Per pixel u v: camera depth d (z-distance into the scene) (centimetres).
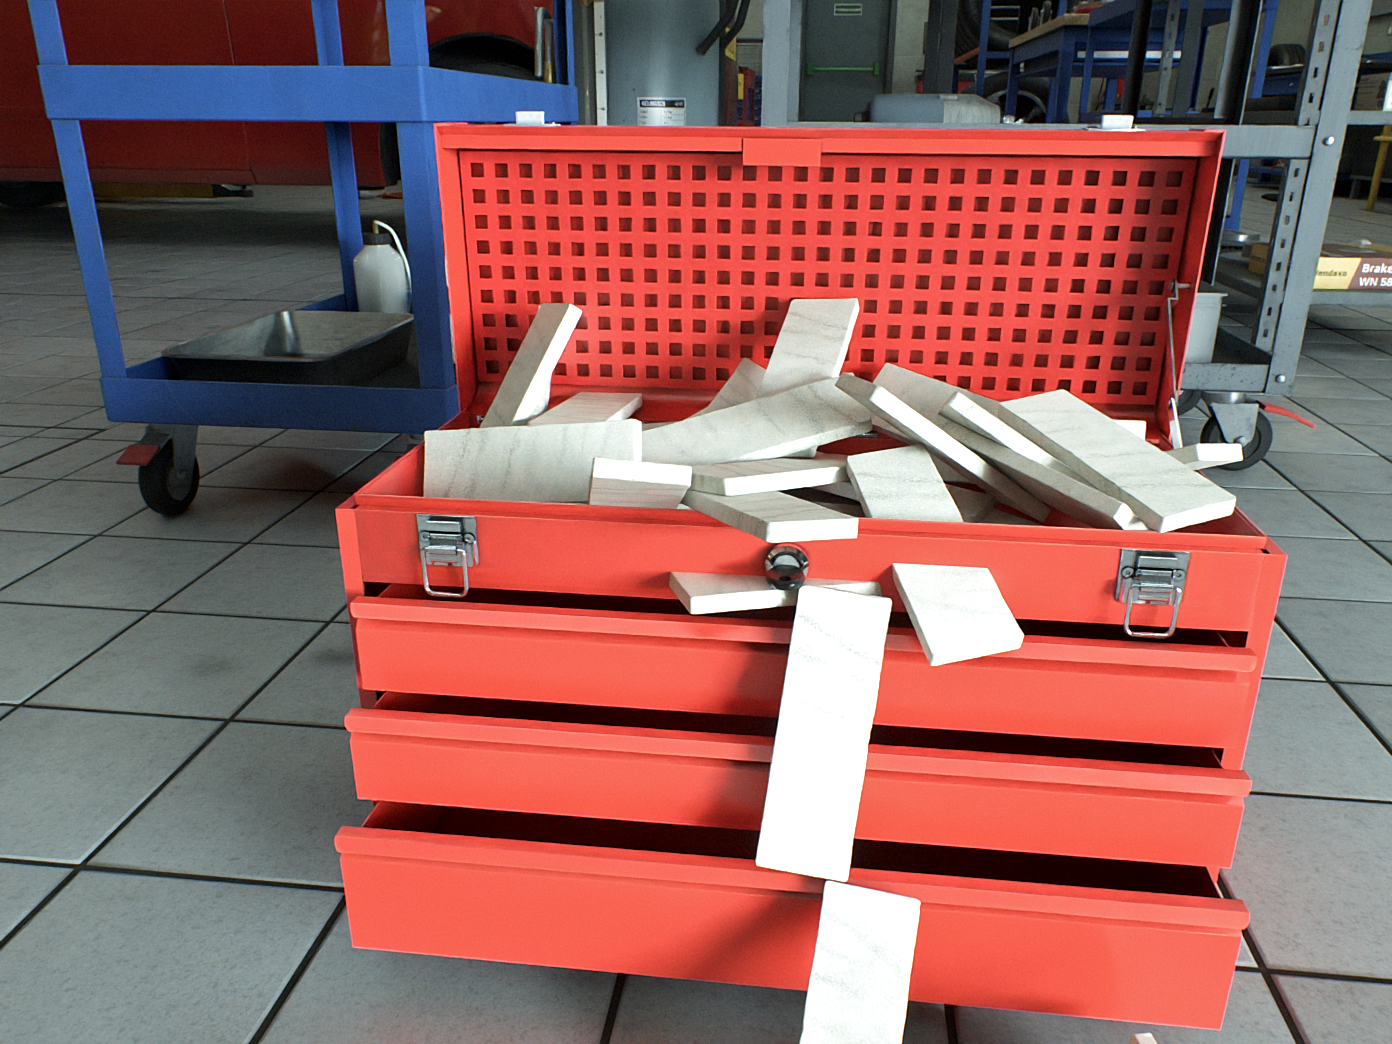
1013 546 56.7
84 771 84.7
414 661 61.3
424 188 118.6
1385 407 196.9
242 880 72.9
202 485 150.7
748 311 78.7
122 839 76.7
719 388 81.2
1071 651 55.8
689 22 245.8
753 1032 60.9
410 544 60.9
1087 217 73.4
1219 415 156.4
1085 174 73.1
